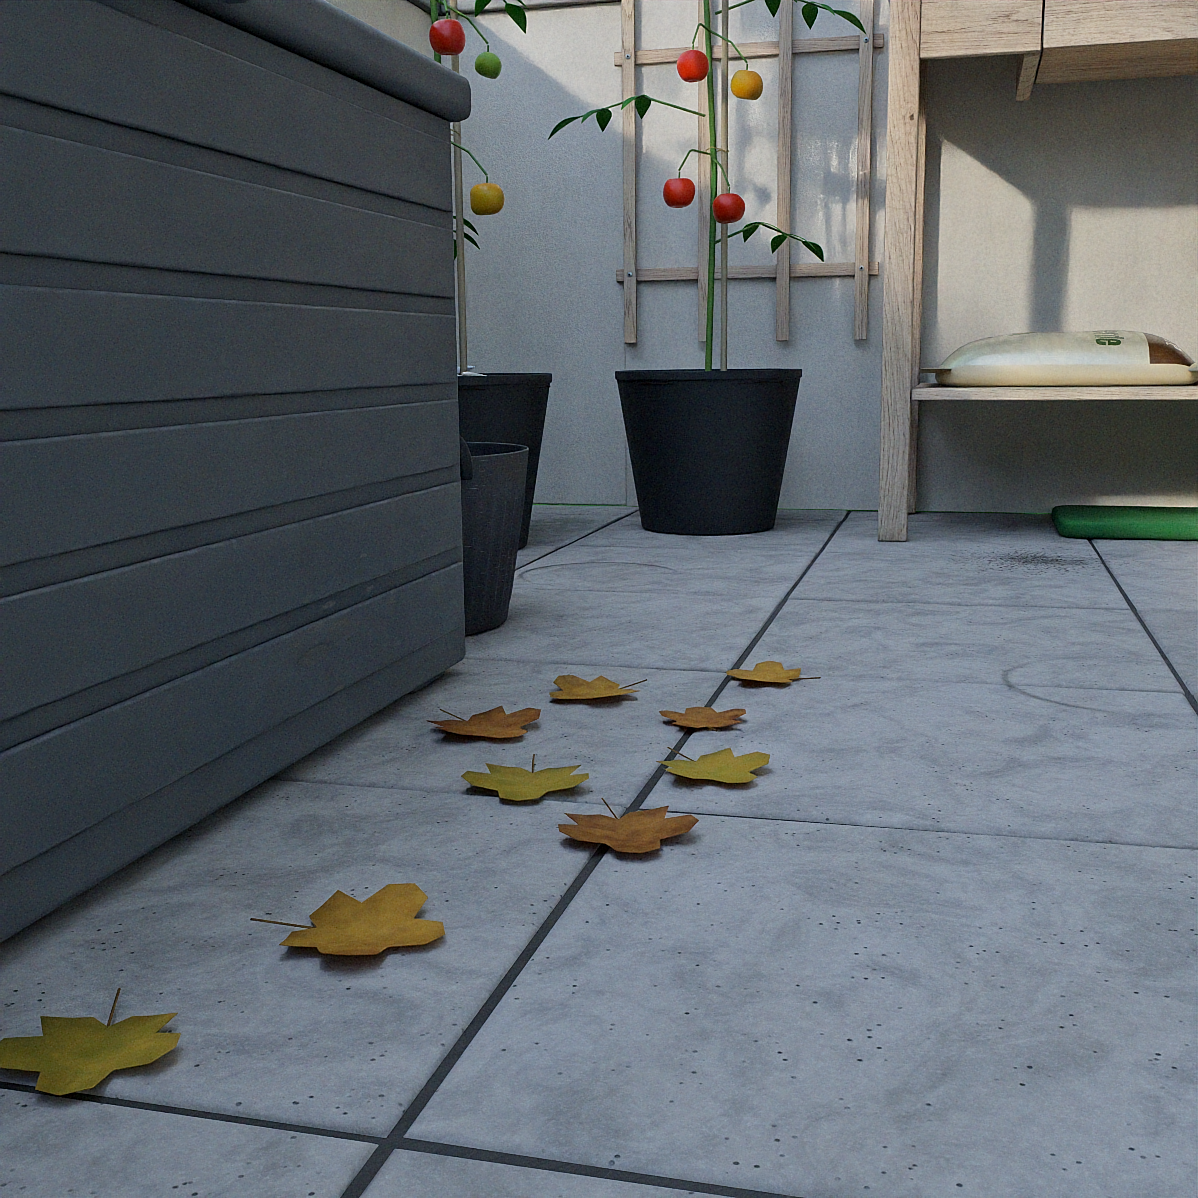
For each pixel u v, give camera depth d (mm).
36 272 683
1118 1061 578
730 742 1062
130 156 748
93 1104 557
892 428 2132
